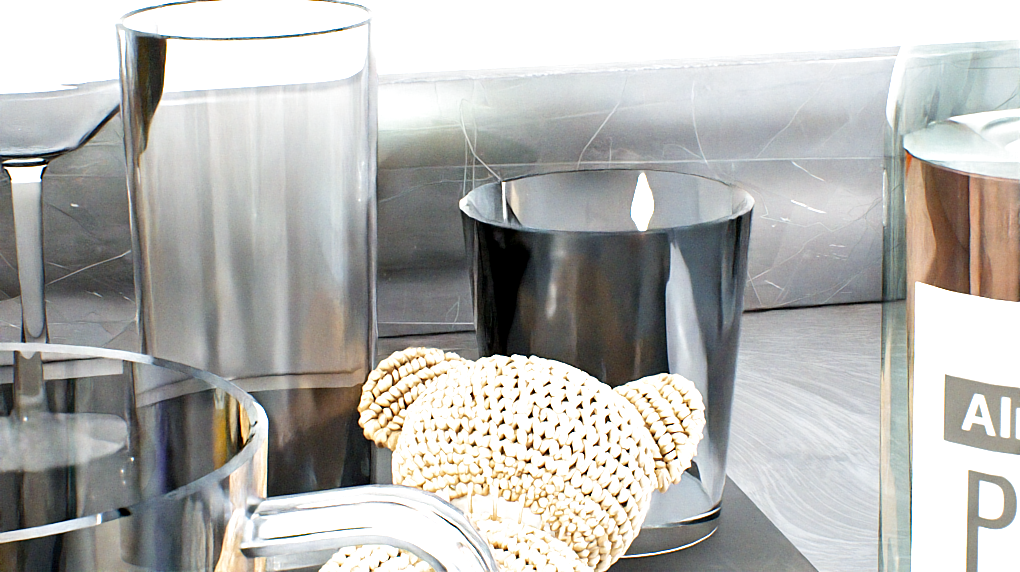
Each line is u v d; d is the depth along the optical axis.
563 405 0.733
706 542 0.813
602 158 1.049
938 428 0.549
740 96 1.055
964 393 0.543
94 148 1.010
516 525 0.730
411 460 0.740
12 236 1.011
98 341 1.026
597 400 0.740
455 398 0.737
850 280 1.080
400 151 1.033
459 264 1.047
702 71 1.050
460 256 1.047
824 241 1.074
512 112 1.038
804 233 1.072
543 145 1.044
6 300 1.016
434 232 1.043
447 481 0.731
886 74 1.064
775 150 1.062
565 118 1.043
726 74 1.052
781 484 0.886
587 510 0.728
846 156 1.068
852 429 0.938
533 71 1.039
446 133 1.035
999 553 0.545
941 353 0.545
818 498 0.873
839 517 0.857
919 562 0.559
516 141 1.041
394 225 1.039
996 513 0.543
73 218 1.014
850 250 1.077
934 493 0.553
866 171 1.071
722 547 0.809
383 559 0.721
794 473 0.896
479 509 0.734
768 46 1.072
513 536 0.726
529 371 0.740
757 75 1.054
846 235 1.075
